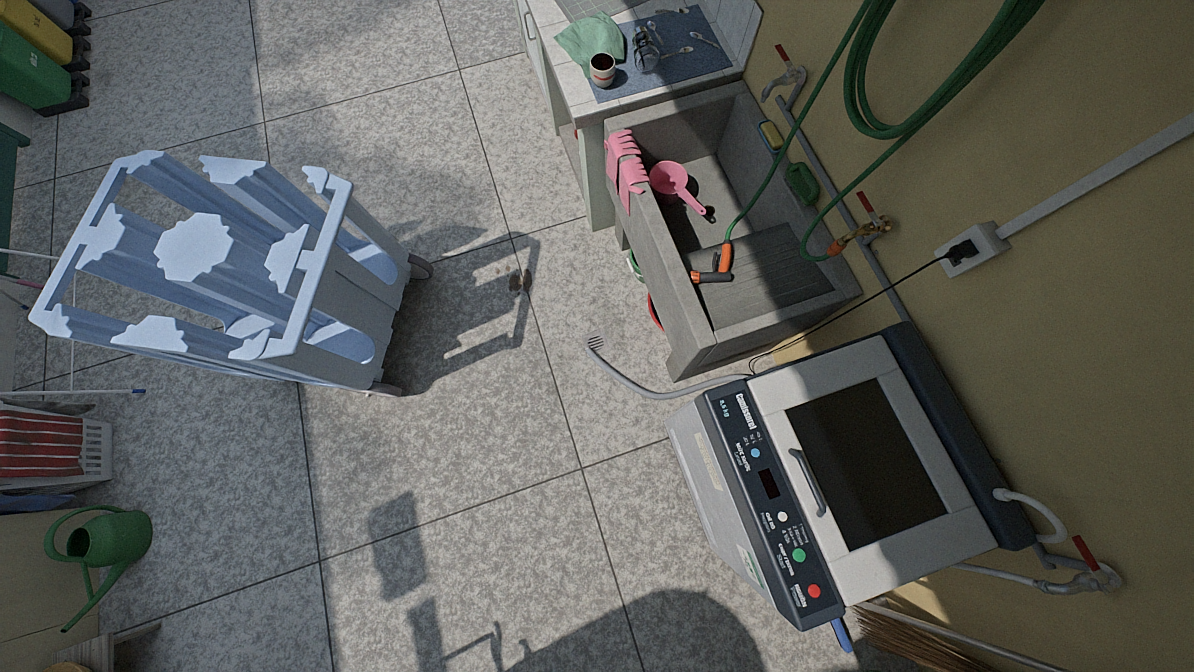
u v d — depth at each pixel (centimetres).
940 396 100.0
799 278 132.3
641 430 191.6
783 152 120.7
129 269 136.7
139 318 211.2
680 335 138.5
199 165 237.3
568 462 188.1
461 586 174.6
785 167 139.1
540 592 173.5
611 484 185.2
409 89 250.7
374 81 252.9
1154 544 75.7
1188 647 75.7
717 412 101.7
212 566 178.2
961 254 85.3
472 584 174.7
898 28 90.9
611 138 142.8
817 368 104.9
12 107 240.5
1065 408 82.8
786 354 186.9
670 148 163.7
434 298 211.8
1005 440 97.5
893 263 112.6
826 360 105.4
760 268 135.3
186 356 136.1
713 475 120.2
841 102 112.3
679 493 183.7
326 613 172.5
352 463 189.4
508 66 254.6
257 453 191.3
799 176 133.8
